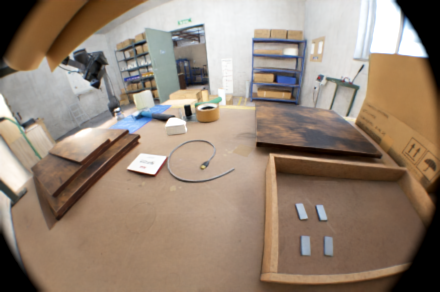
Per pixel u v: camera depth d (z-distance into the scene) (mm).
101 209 219
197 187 267
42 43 122
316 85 1983
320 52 1656
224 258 155
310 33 1932
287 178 258
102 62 381
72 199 208
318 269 115
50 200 188
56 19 90
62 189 215
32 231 138
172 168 319
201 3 2425
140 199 245
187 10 2596
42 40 114
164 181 285
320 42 1593
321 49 1606
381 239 110
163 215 216
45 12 66
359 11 641
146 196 251
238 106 654
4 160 340
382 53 220
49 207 186
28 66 163
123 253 154
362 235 129
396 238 97
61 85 2526
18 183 365
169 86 3565
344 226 152
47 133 1505
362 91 902
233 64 3249
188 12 2627
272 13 2214
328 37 1359
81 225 183
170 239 180
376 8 490
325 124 384
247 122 498
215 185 268
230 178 281
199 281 130
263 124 403
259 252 156
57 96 2485
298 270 122
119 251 156
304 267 123
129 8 129
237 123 496
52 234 151
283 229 175
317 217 178
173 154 366
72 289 87
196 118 559
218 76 3562
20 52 104
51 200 189
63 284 87
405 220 109
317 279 84
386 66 223
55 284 81
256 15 2345
